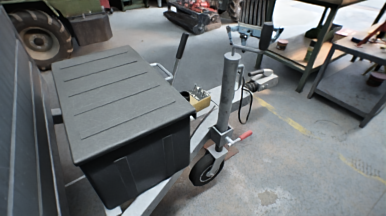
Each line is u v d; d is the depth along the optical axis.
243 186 1.139
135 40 2.779
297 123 1.531
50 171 0.583
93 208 1.041
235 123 1.531
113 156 0.462
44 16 1.886
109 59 0.746
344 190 1.121
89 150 0.424
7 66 0.601
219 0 3.276
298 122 1.540
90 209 1.037
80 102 0.549
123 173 0.512
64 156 1.290
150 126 0.480
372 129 1.486
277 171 1.213
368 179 1.174
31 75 0.859
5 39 0.703
